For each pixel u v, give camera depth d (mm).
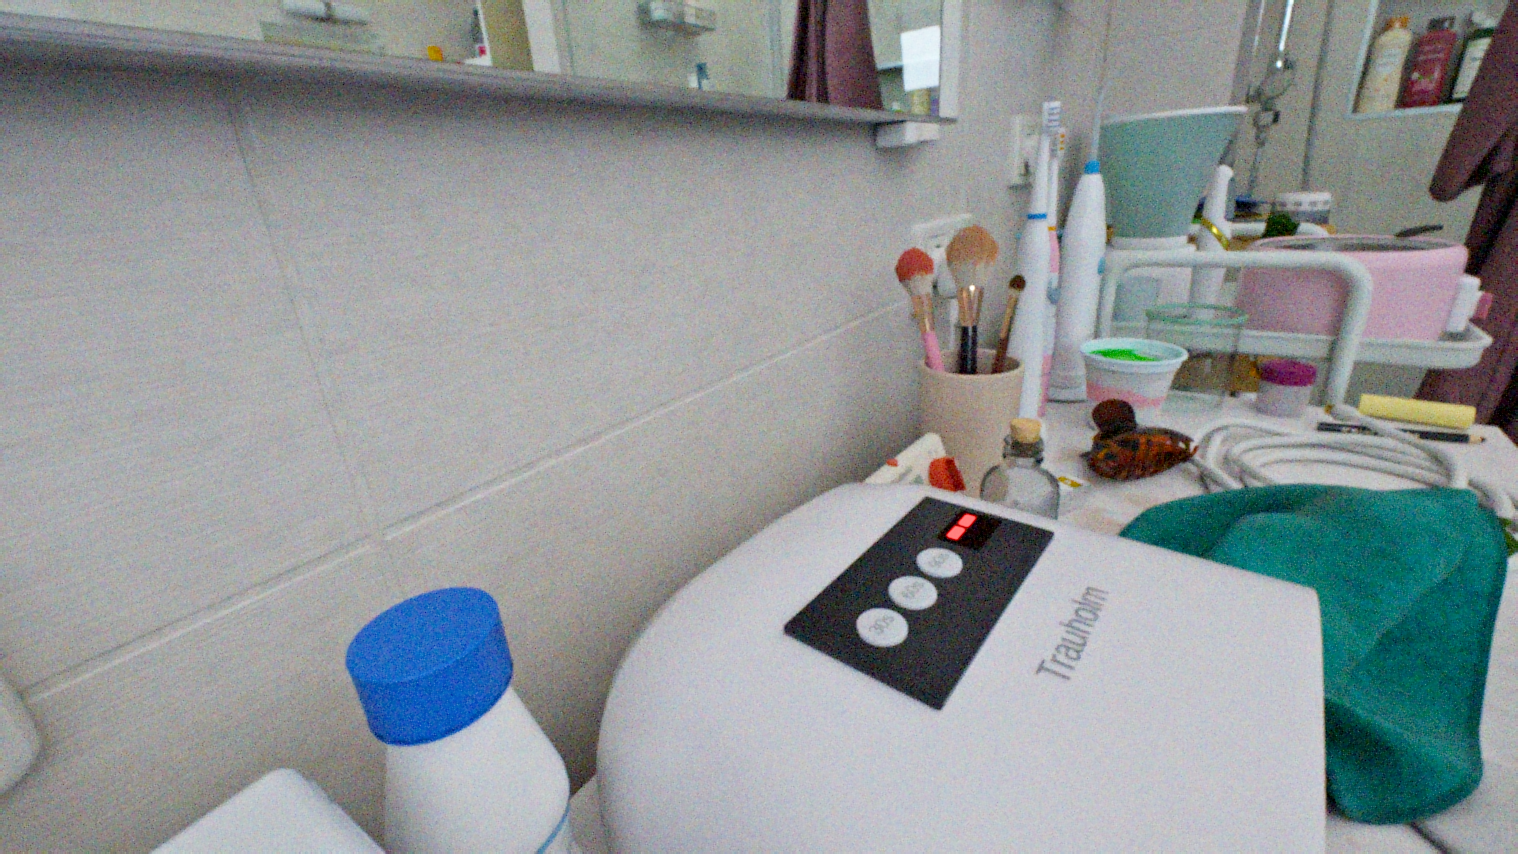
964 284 443
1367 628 260
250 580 185
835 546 230
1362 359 566
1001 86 679
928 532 231
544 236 248
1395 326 556
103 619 160
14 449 144
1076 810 133
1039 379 508
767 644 187
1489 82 832
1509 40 810
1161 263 621
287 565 192
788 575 216
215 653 181
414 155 204
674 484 336
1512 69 802
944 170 582
